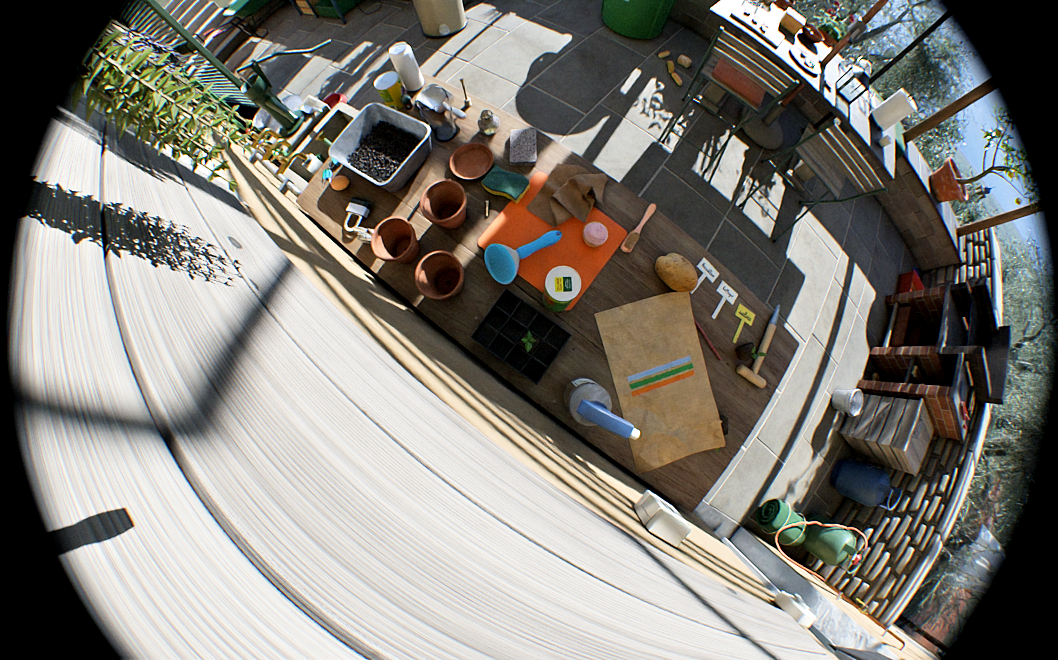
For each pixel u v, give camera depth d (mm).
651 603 165
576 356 736
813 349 1570
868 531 1114
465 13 1734
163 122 63
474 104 777
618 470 703
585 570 168
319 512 86
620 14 1513
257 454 84
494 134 770
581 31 1707
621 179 1634
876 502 1065
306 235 569
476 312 744
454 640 72
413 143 753
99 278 51
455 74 1692
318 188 769
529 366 733
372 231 710
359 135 741
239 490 66
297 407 126
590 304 743
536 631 95
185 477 52
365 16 1758
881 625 404
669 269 681
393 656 54
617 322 739
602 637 108
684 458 720
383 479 131
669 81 1675
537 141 767
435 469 173
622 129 1652
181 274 112
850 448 1524
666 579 212
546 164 763
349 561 77
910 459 924
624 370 732
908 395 1082
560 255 746
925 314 1230
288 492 83
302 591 55
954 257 1118
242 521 59
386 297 658
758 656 129
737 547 1413
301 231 563
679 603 178
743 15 896
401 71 685
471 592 99
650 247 749
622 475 677
